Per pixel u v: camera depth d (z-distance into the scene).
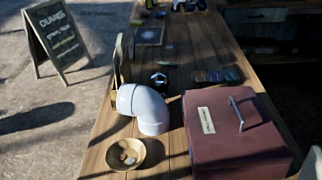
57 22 2.544
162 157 0.700
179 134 0.770
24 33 3.970
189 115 0.709
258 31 2.746
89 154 0.720
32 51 2.550
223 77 1.005
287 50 2.473
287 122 2.058
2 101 2.472
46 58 2.789
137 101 0.716
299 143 1.869
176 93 0.948
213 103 0.749
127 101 0.720
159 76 0.964
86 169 0.677
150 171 0.663
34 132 2.087
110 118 0.845
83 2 5.320
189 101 0.762
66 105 2.375
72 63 2.704
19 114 2.293
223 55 1.185
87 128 2.100
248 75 1.031
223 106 0.735
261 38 2.609
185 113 0.720
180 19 1.619
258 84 0.974
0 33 4.021
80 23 4.246
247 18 2.097
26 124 2.175
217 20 1.576
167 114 0.766
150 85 0.978
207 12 1.678
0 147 1.963
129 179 0.645
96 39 3.651
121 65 0.910
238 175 0.604
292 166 0.657
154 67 1.118
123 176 0.654
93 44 3.509
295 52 2.408
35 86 2.672
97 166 0.684
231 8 2.047
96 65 2.998
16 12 4.930
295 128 1.998
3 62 3.171
